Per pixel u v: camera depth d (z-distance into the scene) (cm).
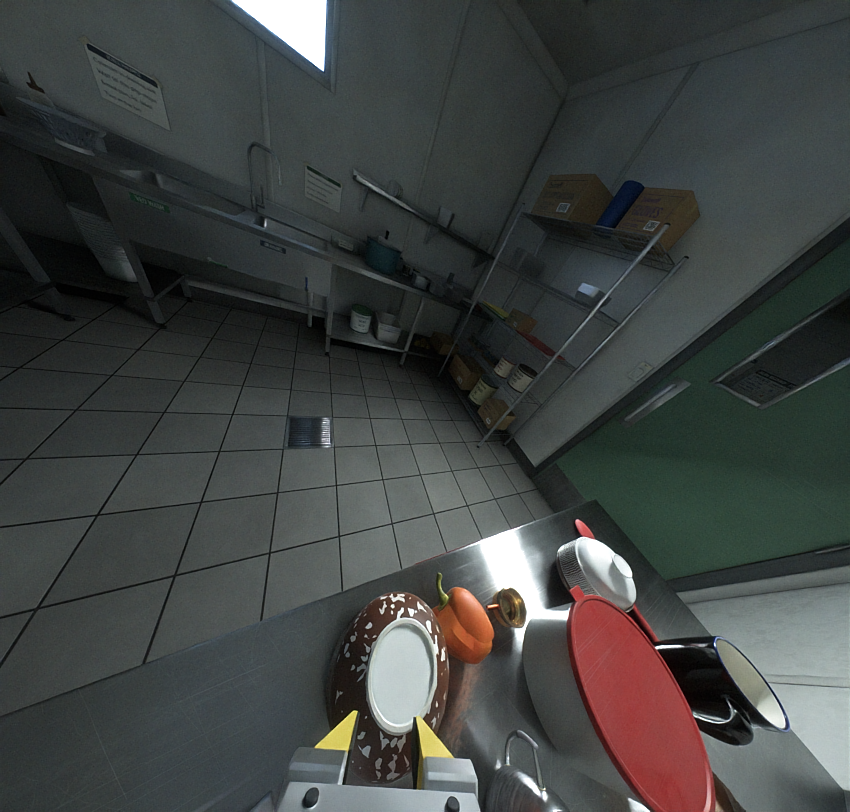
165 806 17.5
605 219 130.8
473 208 225.0
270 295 220.7
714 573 112.6
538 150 209.0
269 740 21.1
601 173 163.7
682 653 33.8
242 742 20.5
